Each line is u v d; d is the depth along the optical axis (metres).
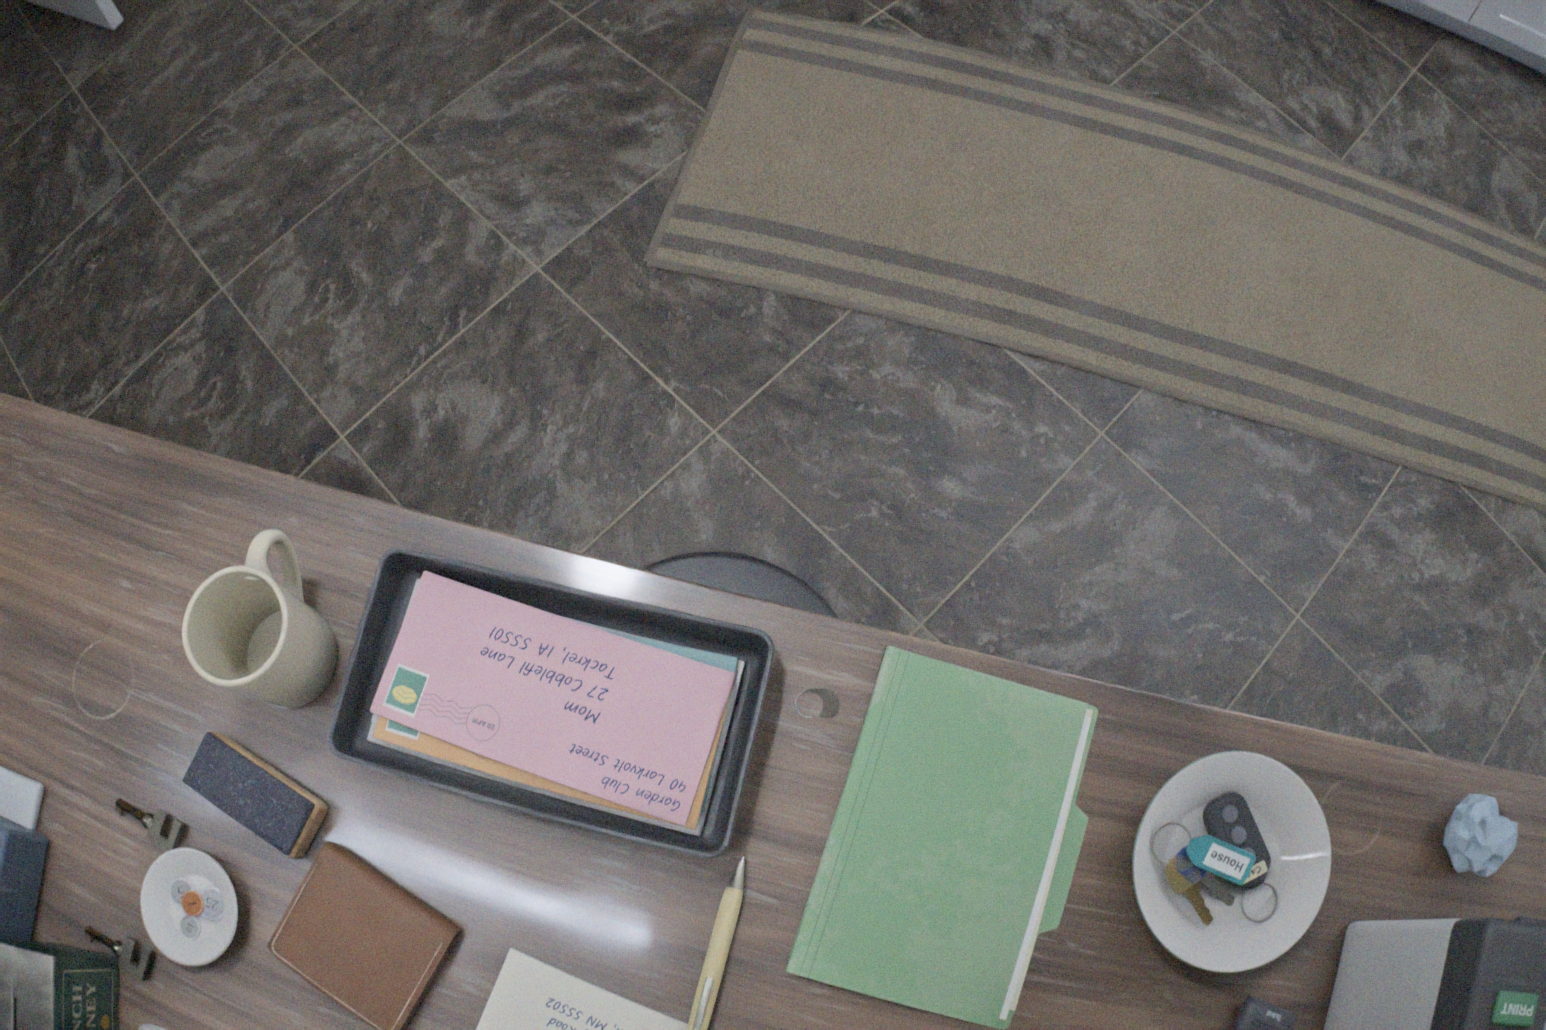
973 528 1.554
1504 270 1.705
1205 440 1.595
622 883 0.677
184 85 1.899
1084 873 0.673
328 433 1.622
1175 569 1.528
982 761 0.696
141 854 0.679
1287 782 0.662
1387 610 1.498
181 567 0.752
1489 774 0.680
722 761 0.699
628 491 1.581
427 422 1.624
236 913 0.647
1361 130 1.814
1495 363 1.637
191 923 0.654
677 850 0.650
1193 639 1.492
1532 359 1.641
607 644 0.708
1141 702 0.710
